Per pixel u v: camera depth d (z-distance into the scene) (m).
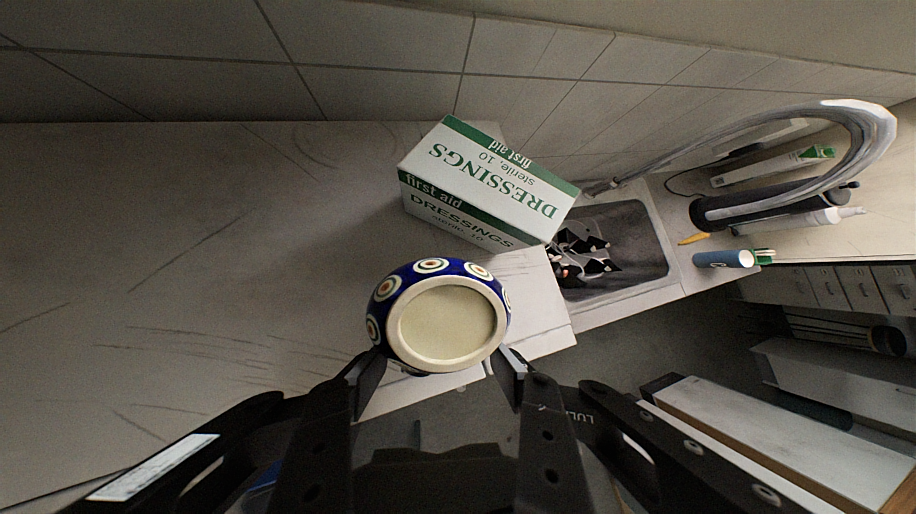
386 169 0.171
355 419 0.069
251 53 0.134
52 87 0.131
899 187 0.481
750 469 0.965
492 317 0.084
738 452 1.116
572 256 0.731
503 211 0.107
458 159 0.105
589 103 0.249
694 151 0.507
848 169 0.235
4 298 0.112
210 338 0.130
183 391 0.124
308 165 0.157
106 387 0.116
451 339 0.079
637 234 0.658
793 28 0.206
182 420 0.122
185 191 0.137
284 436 0.053
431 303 0.079
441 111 0.215
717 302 1.941
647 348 1.674
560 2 0.145
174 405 0.122
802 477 0.920
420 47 0.150
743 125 0.293
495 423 1.309
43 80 0.127
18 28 0.104
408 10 0.128
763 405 1.260
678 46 0.193
